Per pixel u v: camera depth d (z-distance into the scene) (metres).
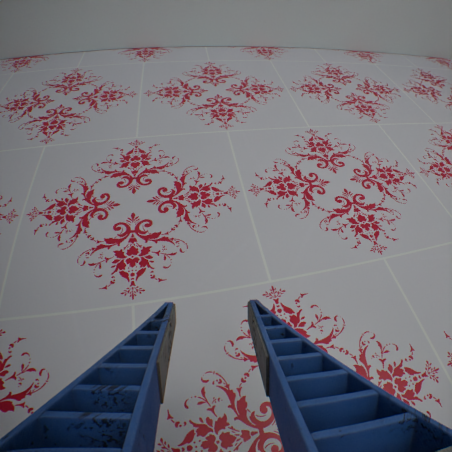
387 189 0.413
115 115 0.433
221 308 0.268
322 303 0.287
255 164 0.406
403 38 0.774
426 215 0.391
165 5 0.565
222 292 0.278
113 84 0.491
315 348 0.117
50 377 0.198
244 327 0.259
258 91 0.539
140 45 0.598
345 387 0.100
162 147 0.400
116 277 0.268
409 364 0.257
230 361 0.238
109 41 0.571
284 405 0.087
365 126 0.514
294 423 0.076
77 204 0.315
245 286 0.286
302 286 0.296
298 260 0.316
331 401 0.085
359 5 0.684
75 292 0.250
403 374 0.250
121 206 0.324
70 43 0.545
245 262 0.304
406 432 0.076
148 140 0.406
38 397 0.186
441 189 0.432
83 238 0.289
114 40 0.574
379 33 0.746
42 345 0.213
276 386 0.099
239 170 0.393
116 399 0.082
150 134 0.415
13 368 0.195
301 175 0.405
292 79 0.591
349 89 0.600
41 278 0.251
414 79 0.695
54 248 0.274
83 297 0.249
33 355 0.205
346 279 0.309
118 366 0.094
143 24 0.574
